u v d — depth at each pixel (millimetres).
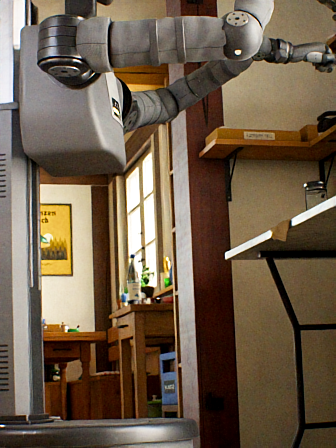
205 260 3267
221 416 3175
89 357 6214
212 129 3367
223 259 3284
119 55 1783
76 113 1888
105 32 1770
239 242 3312
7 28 2026
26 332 1905
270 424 3213
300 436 2824
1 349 1885
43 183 7991
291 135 3262
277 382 3249
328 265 3380
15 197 1945
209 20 1776
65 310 7833
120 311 5446
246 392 3214
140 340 5194
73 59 1777
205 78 2479
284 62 2441
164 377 4995
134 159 7288
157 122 2481
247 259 3078
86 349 6219
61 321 7807
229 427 3174
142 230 7142
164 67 6061
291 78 3487
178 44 1772
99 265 7977
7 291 1905
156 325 5245
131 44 1775
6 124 1970
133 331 5228
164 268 6105
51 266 7866
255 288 3294
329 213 2348
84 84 1891
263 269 3315
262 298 3294
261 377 3238
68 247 7933
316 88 3506
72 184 8052
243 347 3242
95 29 1773
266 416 3215
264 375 3242
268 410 3221
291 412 3240
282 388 3249
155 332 5236
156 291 6708
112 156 1962
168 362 6102
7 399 1865
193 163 3324
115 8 5234
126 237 7721
